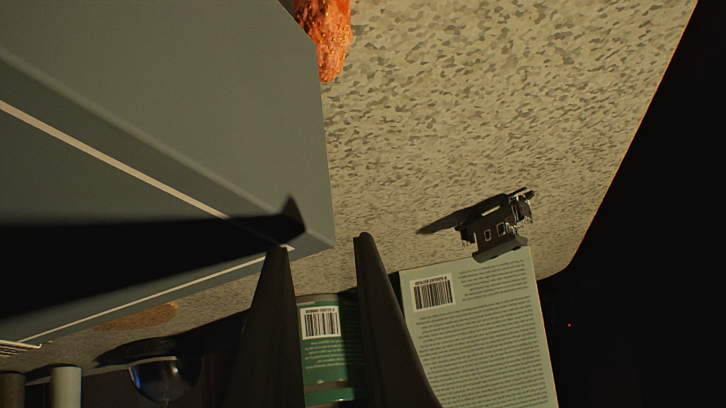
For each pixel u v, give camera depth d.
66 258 0.088
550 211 0.409
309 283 0.466
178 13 0.073
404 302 0.468
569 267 2.158
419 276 0.473
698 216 2.110
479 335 0.457
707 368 2.091
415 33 0.206
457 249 0.452
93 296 0.108
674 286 2.043
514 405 0.440
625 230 1.744
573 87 0.257
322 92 0.229
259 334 0.074
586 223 0.452
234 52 0.085
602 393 2.015
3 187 0.065
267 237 0.095
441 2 0.193
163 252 0.093
